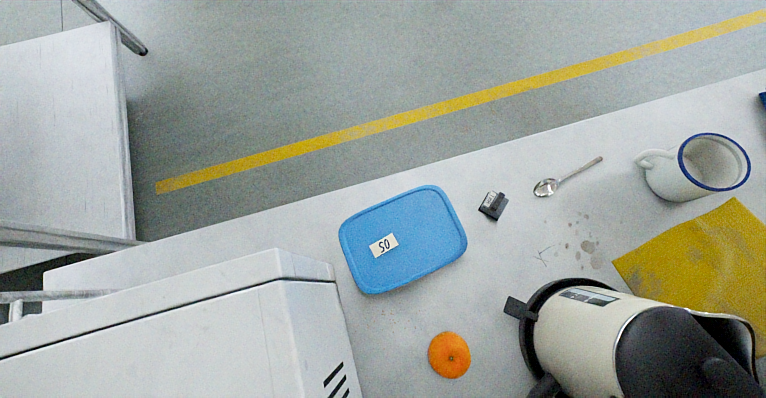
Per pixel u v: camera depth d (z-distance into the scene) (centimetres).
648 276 56.0
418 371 54.8
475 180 62.5
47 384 32.5
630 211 59.0
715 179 56.4
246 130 164.1
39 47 155.7
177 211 155.6
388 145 156.9
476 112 158.1
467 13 172.9
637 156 57.2
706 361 31.8
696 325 34.4
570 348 42.1
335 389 40.4
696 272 55.5
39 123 145.1
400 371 54.9
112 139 140.8
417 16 174.5
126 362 32.5
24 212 134.7
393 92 163.9
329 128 161.3
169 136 166.2
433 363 51.4
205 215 154.1
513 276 57.6
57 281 63.0
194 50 178.8
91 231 130.7
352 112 162.6
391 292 58.3
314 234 61.9
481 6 173.4
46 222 132.9
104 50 153.1
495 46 166.6
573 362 41.5
